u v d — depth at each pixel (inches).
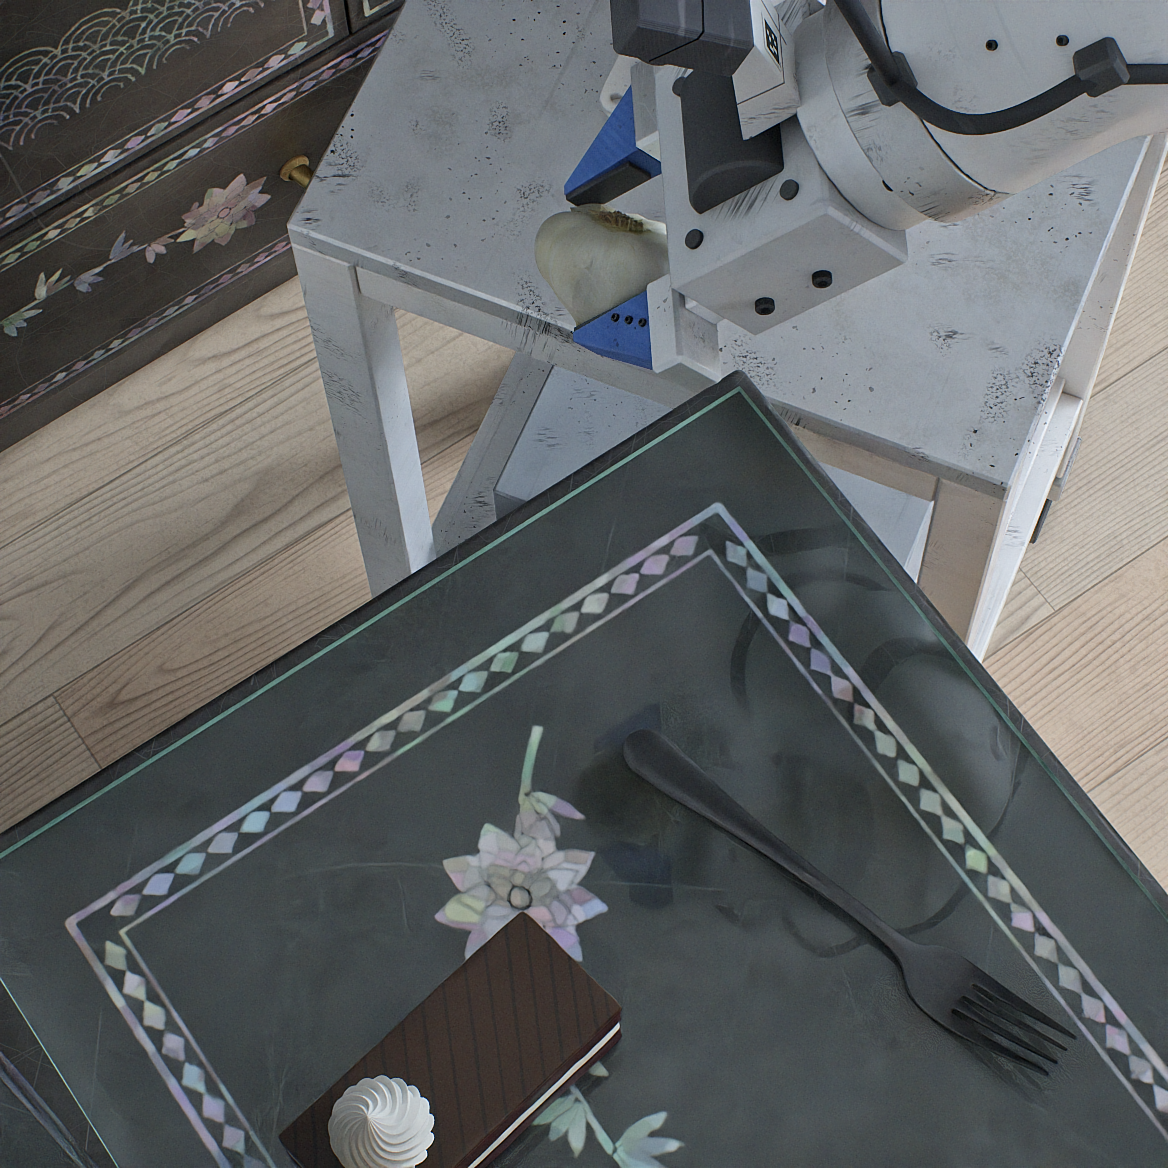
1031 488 66.40
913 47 30.15
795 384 47.12
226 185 69.44
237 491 75.76
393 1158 38.15
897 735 43.06
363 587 74.56
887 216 31.72
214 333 77.70
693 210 32.60
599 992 39.69
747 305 32.90
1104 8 28.96
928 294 47.75
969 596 50.66
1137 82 29.08
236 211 70.63
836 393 47.04
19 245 66.11
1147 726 72.52
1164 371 76.59
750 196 32.03
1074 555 74.48
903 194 31.07
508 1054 39.37
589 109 49.36
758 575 44.17
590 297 34.02
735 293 32.65
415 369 77.12
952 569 49.95
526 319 48.02
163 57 63.67
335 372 53.25
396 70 49.77
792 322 47.59
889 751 42.96
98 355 72.13
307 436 76.37
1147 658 73.27
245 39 65.02
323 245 48.66
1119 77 28.93
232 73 65.79
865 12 28.66
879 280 47.88
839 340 47.43
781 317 33.18
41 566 75.01
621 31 29.61
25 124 62.56
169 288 71.66
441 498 75.55
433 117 49.37
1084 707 72.77
